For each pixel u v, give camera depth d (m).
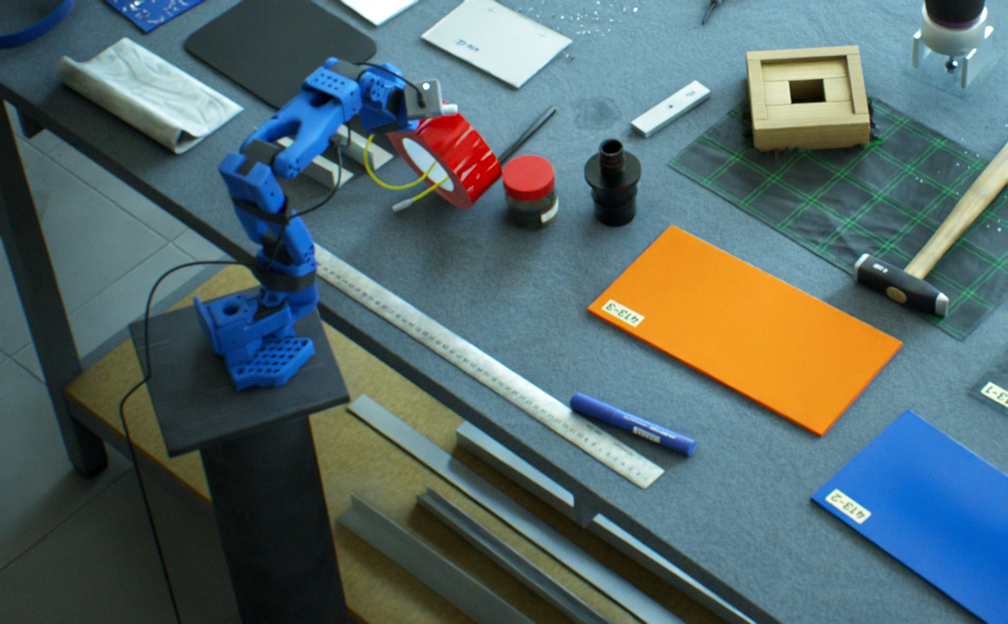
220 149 2.855
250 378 2.540
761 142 2.827
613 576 3.232
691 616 3.190
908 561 2.424
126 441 3.424
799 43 2.973
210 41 2.983
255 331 2.536
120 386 3.478
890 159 2.828
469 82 2.931
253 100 2.913
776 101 2.855
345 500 3.330
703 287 2.685
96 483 3.613
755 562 2.431
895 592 2.404
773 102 2.854
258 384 2.547
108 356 3.518
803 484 2.499
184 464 3.378
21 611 3.457
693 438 2.543
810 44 2.971
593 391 2.589
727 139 2.855
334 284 2.700
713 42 2.976
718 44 2.973
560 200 2.789
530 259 2.725
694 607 3.200
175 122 2.873
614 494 2.493
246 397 2.539
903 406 2.570
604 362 2.617
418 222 2.767
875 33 2.984
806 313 2.656
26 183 3.246
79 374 3.495
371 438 3.405
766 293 2.678
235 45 2.977
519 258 2.726
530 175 2.730
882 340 2.628
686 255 2.719
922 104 2.894
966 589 2.400
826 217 2.764
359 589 3.227
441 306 2.677
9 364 3.778
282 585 2.744
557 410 2.570
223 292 3.602
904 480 2.495
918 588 2.407
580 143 2.855
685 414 2.566
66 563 3.513
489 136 2.865
